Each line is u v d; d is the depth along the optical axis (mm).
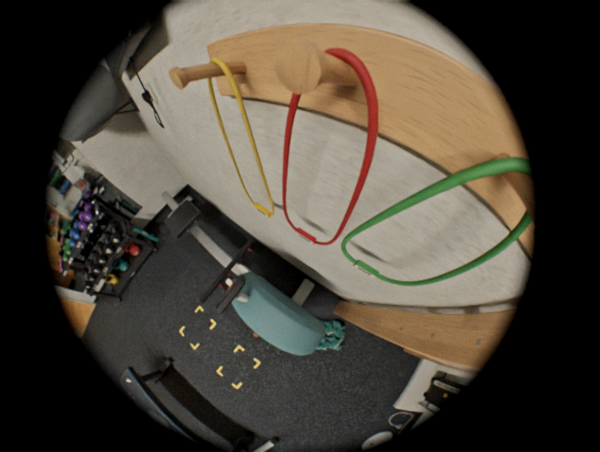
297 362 872
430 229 155
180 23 87
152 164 1204
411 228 178
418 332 268
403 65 55
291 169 253
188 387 677
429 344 208
